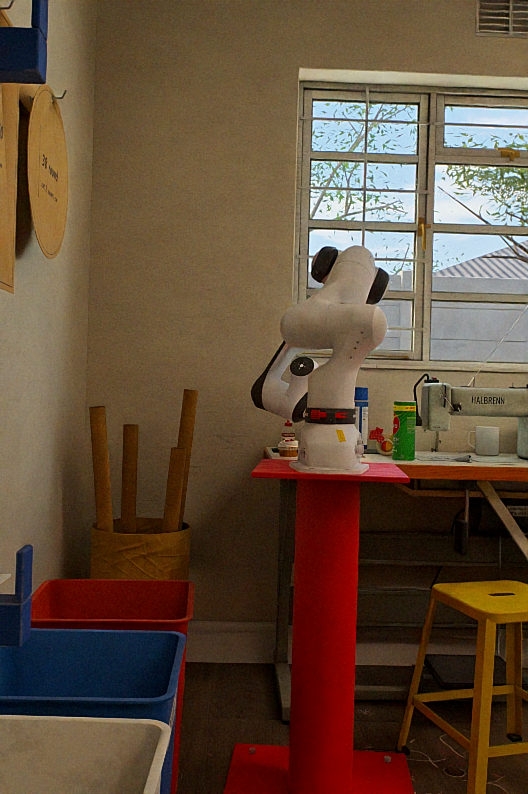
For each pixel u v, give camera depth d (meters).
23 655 1.556
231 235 2.733
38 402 2.066
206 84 2.730
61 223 1.973
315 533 1.763
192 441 2.729
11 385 1.812
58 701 1.216
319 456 1.703
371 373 2.750
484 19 2.813
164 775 1.285
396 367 2.741
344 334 1.763
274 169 2.738
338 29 2.745
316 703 1.758
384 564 2.616
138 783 1.138
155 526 2.592
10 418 1.811
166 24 2.726
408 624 2.613
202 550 2.731
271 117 2.738
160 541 2.312
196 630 2.715
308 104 2.864
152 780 0.975
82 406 2.666
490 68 2.763
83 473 2.717
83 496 2.717
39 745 1.140
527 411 2.410
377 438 2.477
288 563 2.436
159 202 2.725
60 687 1.556
